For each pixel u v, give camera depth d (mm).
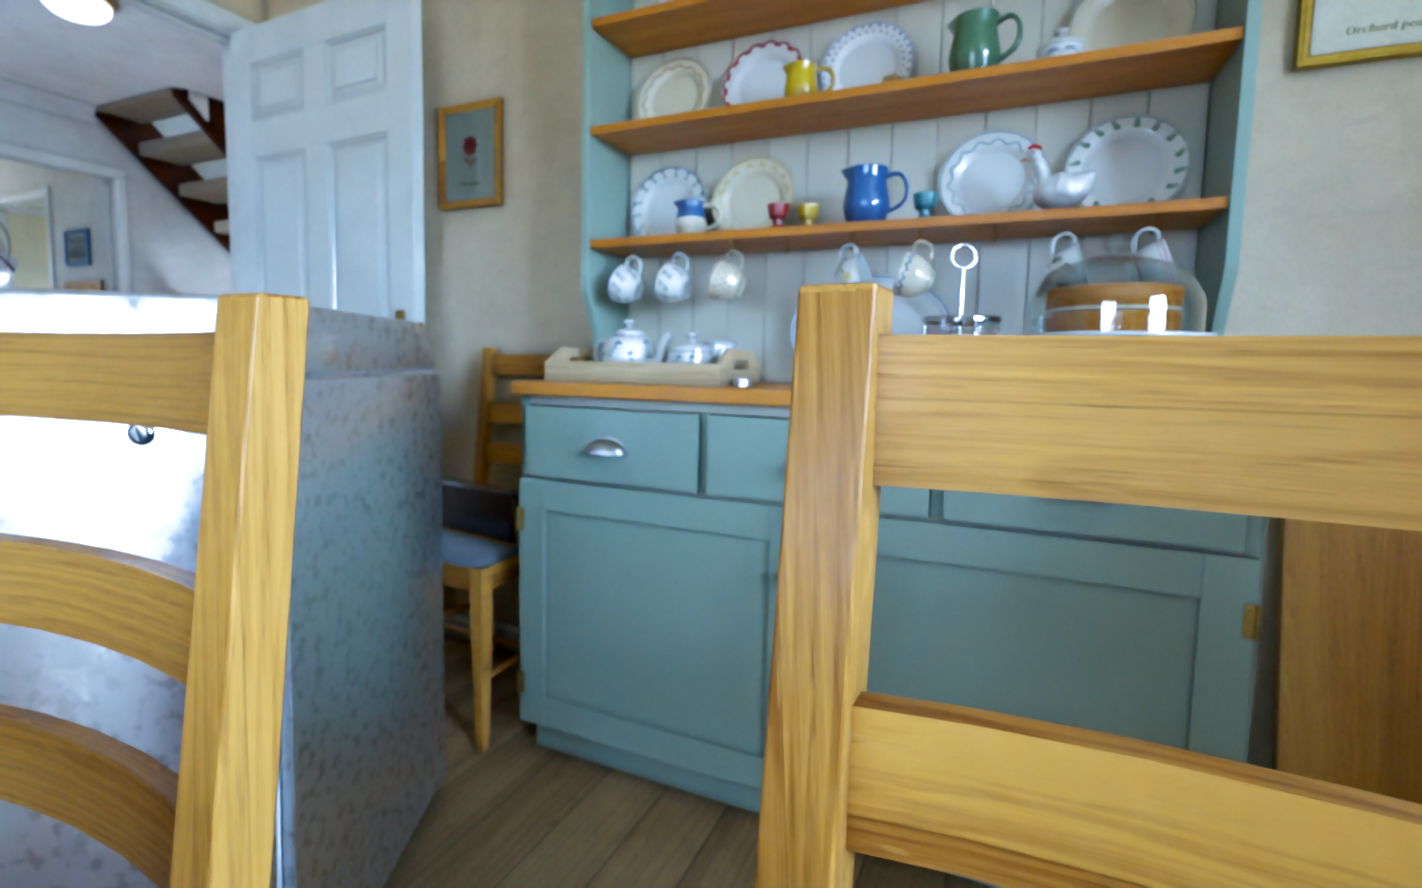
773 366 1684
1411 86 1186
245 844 361
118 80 3773
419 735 1266
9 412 487
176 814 356
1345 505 217
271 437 363
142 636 422
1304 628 1219
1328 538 1216
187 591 386
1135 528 1009
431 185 2158
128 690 731
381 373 1109
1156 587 1001
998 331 1462
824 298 270
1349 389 215
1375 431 213
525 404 1499
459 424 2174
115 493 712
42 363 474
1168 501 239
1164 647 1008
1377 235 1217
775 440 1240
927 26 1481
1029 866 249
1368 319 1230
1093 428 246
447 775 1482
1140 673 1024
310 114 2164
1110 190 1337
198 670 355
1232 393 228
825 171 1597
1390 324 1218
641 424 1357
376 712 1076
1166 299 1023
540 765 1526
